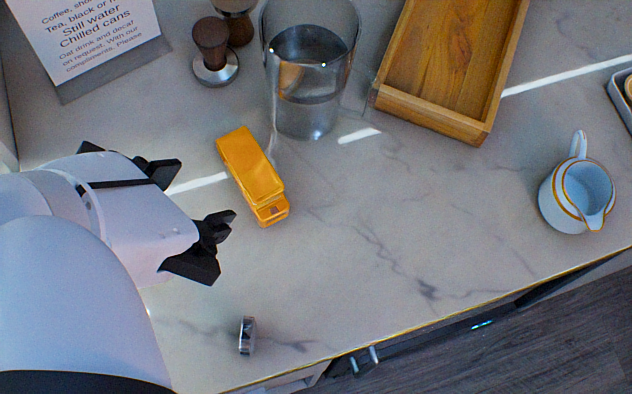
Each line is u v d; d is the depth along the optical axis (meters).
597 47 0.932
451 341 1.683
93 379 0.234
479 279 0.812
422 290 0.805
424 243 0.824
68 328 0.248
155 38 0.897
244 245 0.811
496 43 0.910
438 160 0.860
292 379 0.968
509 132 0.879
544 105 0.895
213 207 0.825
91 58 0.851
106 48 0.851
